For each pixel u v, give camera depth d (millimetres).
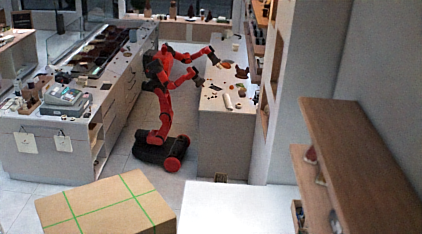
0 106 3700
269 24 3287
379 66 1710
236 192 2706
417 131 1320
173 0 8620
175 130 5183
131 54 5321
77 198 2645
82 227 2393
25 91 3816
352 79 2073
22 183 3928
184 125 5323
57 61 5128
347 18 2170
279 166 2730
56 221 2417
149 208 2614
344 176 1354
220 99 4092
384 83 1644
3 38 5786
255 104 4010
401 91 1472
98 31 6664
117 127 4724
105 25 7055
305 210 1641
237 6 8799
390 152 1518
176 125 5309
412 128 1360
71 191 2707
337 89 2337
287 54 2303
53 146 3706
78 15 9061
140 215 2543
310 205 1653
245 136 3992
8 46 5693
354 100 2020
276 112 2574
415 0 1376
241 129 3951
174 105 5864
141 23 7106
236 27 9055
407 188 1299
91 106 3849
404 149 1410
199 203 2576
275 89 2862
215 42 5971
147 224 2471
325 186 1782
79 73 4430
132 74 5343
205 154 4132
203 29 8616
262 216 2492
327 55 2292
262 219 2466
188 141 4716
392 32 1582
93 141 4013
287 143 2627
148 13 8726
